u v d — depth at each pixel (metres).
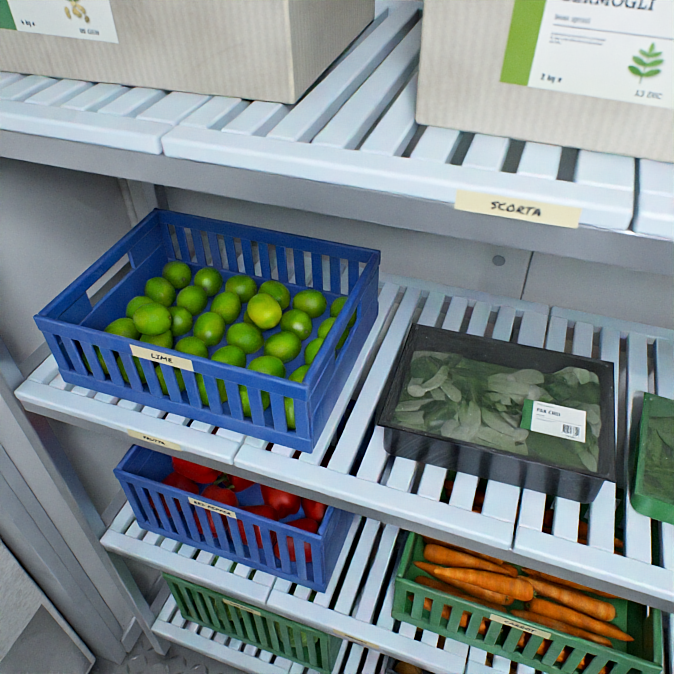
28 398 0.873
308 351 0.865
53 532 1.224
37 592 1.305
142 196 1.199
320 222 1.088
